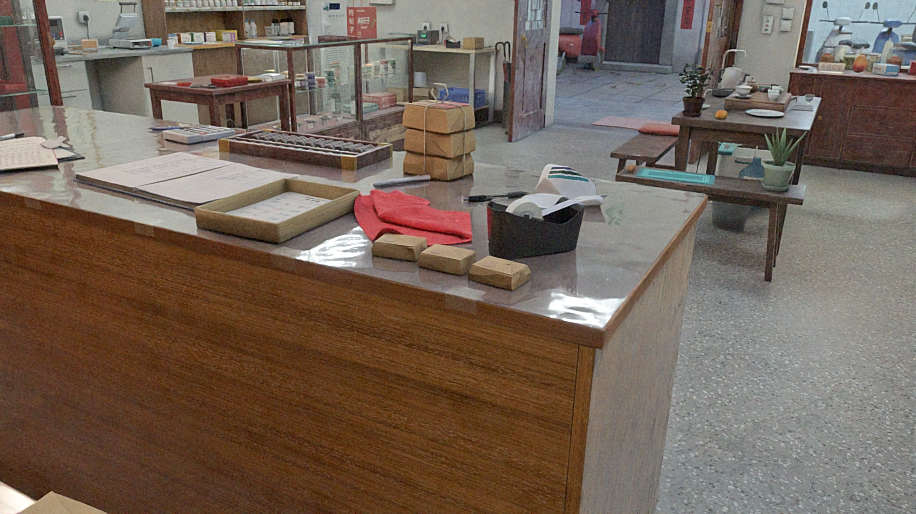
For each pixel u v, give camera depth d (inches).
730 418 95.82
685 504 79.50
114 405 57.15
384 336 41.28
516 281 38.74
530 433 38.43
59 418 61.95
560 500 38.85
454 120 59.04
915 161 224.65
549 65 289.51
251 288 45.38
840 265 151.31
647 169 153.57
